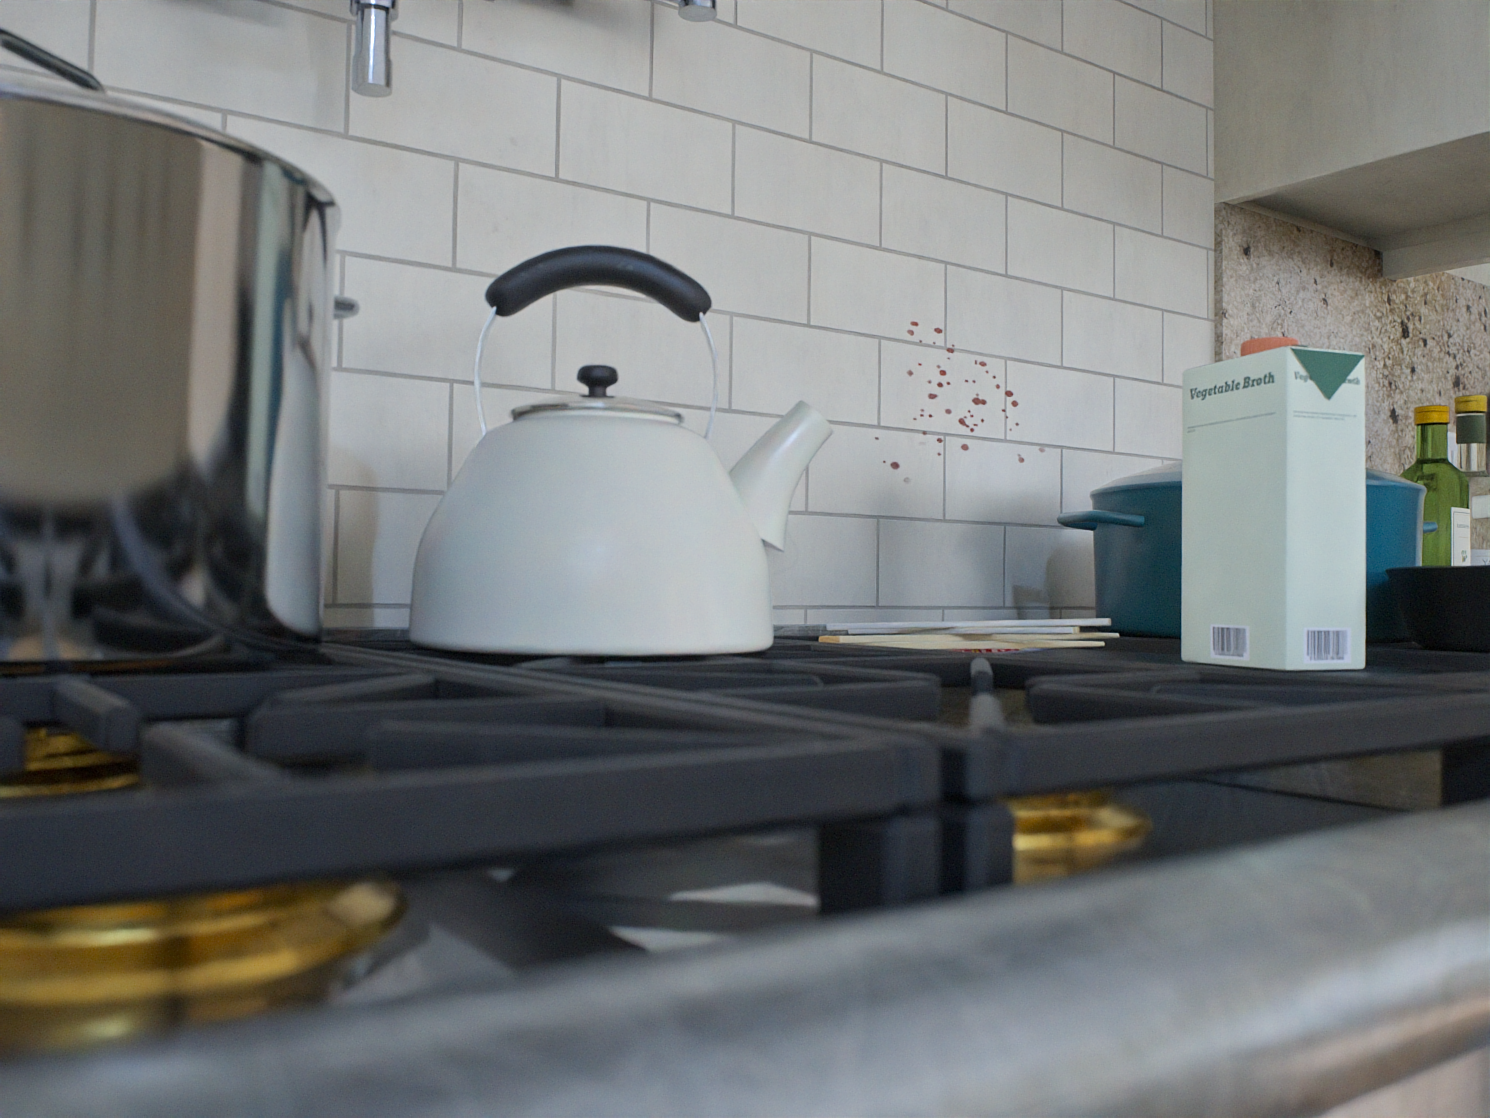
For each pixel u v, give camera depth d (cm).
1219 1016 21.9
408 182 84.1
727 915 33.3
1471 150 121.8
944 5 112.3
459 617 63.2
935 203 111.3
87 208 44.9
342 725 34.4
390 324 83.3
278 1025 16.5
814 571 103.1
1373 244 152.7
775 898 35.2
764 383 100.5
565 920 32.5
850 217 105.7
